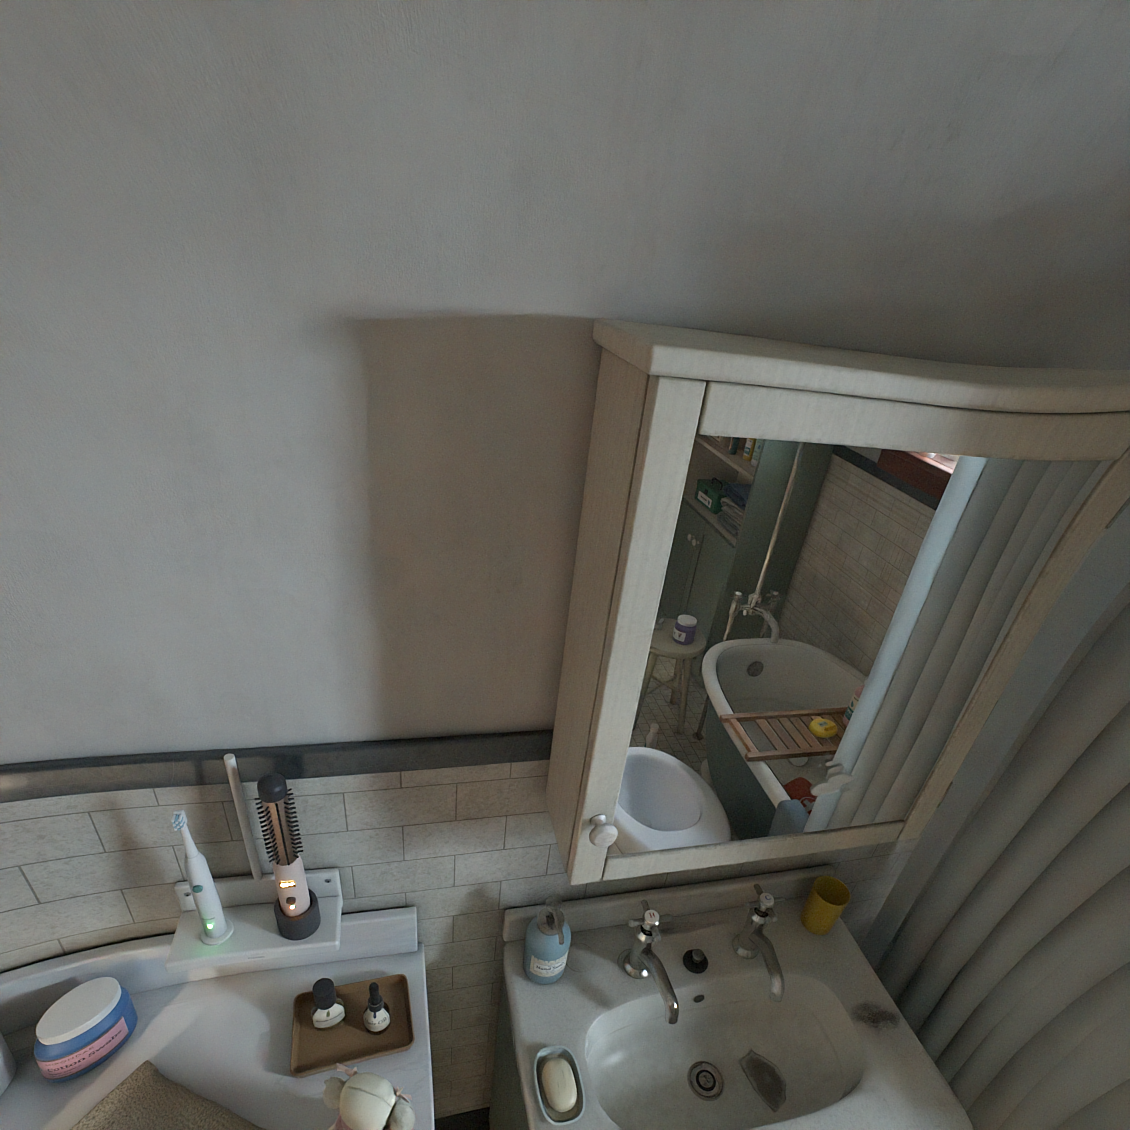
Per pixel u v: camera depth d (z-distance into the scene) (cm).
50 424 57.6
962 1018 114.8
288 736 81.6
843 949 118.0
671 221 59.9
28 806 77.3
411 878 100.4
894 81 59.4
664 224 59.9
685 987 108.8
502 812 97.1
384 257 56.2
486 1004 126.0
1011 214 67.7
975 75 61.2
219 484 63.3
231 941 87.9
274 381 59.5
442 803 93.1
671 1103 105.7
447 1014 124.8
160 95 49.7
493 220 56.6
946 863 119.2
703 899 118.8
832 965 115.0
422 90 51.4
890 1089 98.4
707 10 53.7
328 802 87.9
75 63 49.1
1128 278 75.0
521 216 56.9
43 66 49.1
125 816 81.3
